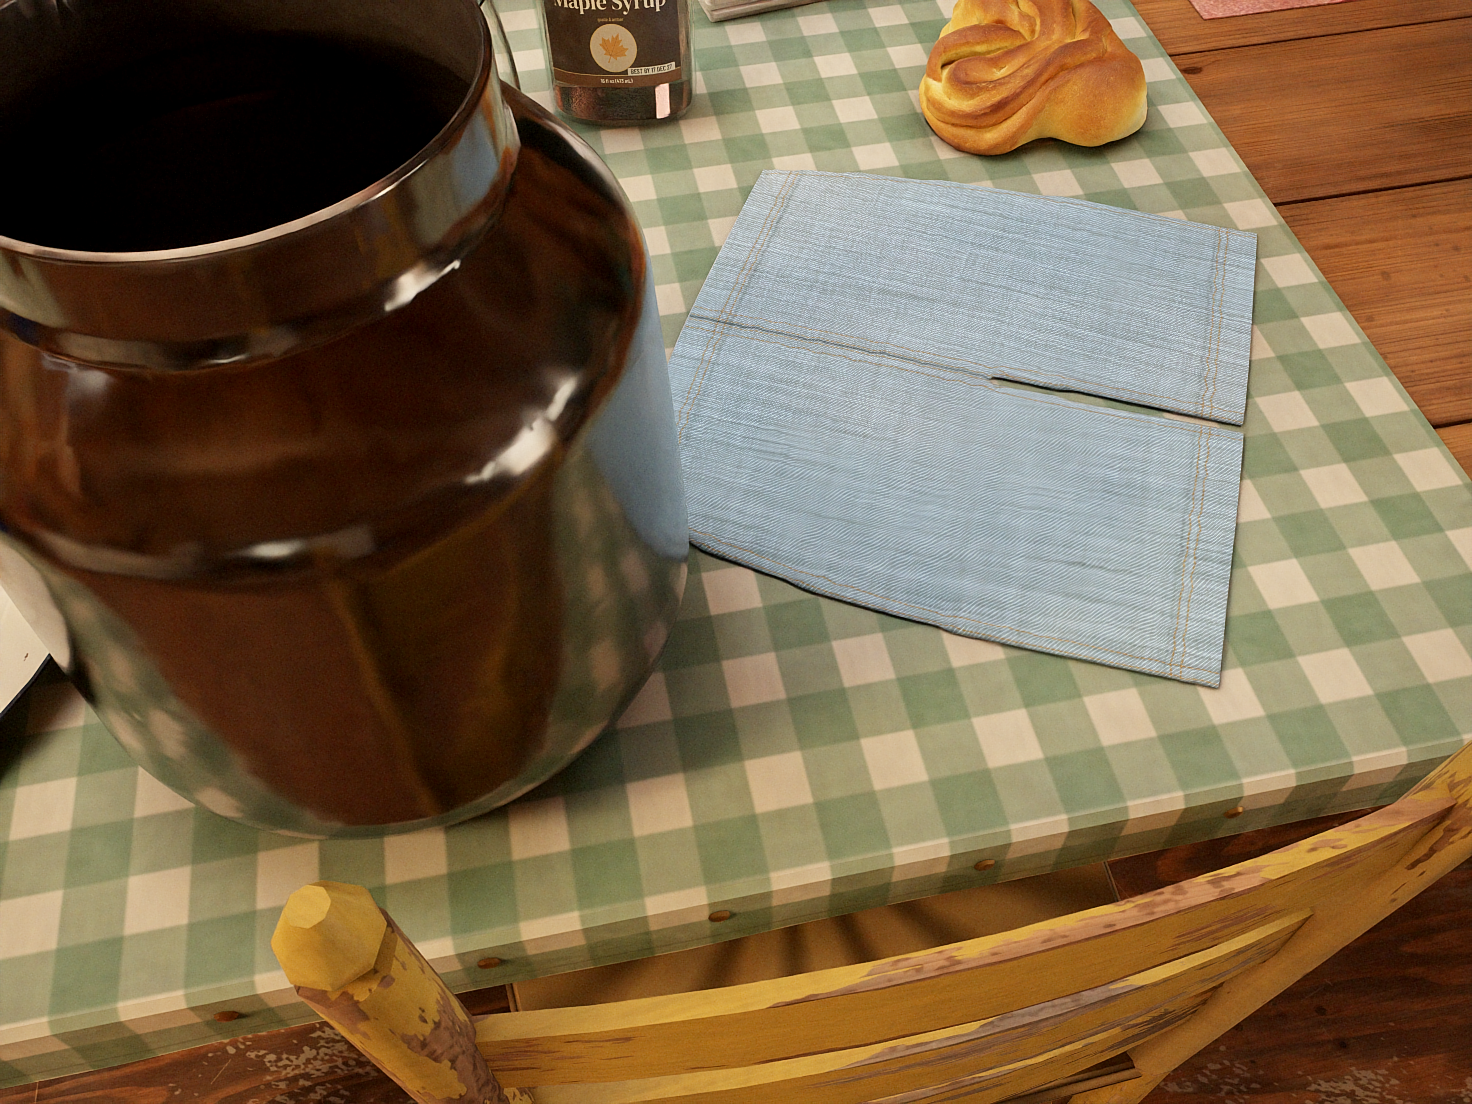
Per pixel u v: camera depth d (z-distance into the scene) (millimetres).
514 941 491
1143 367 663
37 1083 1177
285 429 332
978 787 524
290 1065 1184
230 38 422
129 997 476
